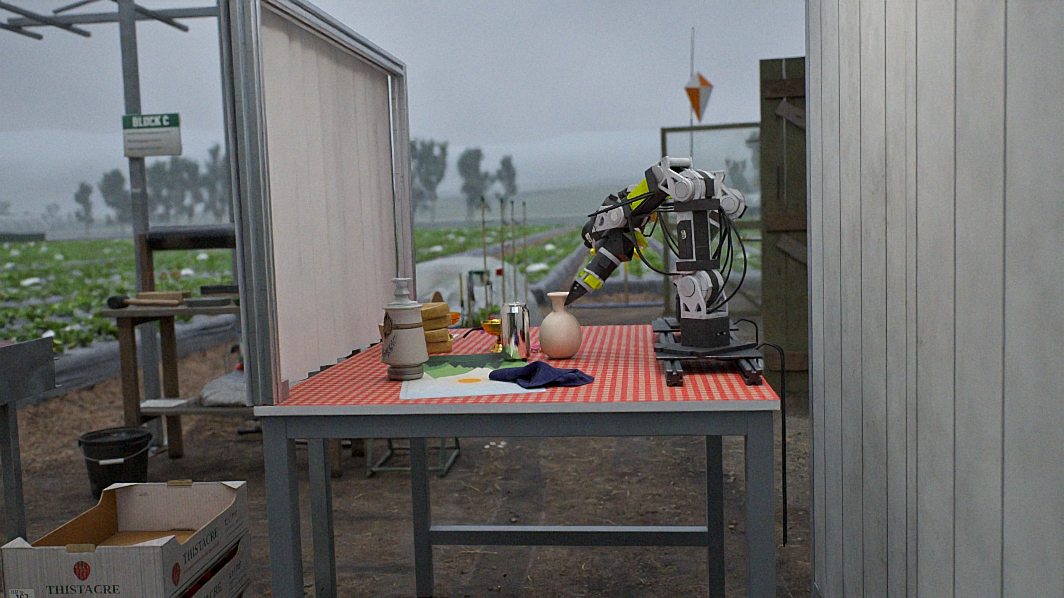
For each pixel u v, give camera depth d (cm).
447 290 1146.8
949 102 146.2
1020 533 124.4
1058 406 112.6
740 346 192.5
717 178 230.8
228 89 165.8
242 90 165.1
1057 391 112.8
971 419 140.6
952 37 144.2
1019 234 122.2
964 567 145.2
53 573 189.2
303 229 203.8
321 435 169.9
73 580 189.1
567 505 371.7
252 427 512.4
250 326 168.6
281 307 190.7
